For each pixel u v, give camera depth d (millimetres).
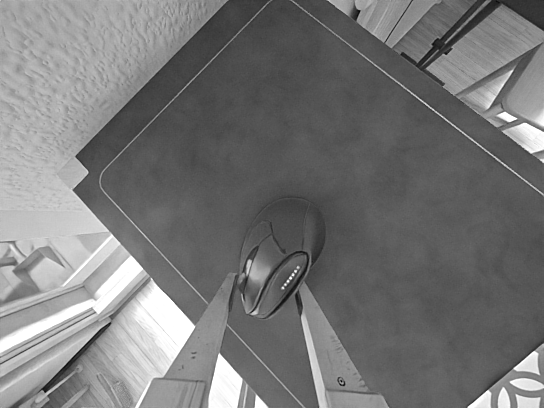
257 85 205
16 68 166
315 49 203
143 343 1084
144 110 212
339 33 202
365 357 175
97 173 210
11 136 196
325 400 78
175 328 1077
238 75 207
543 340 166
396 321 176
